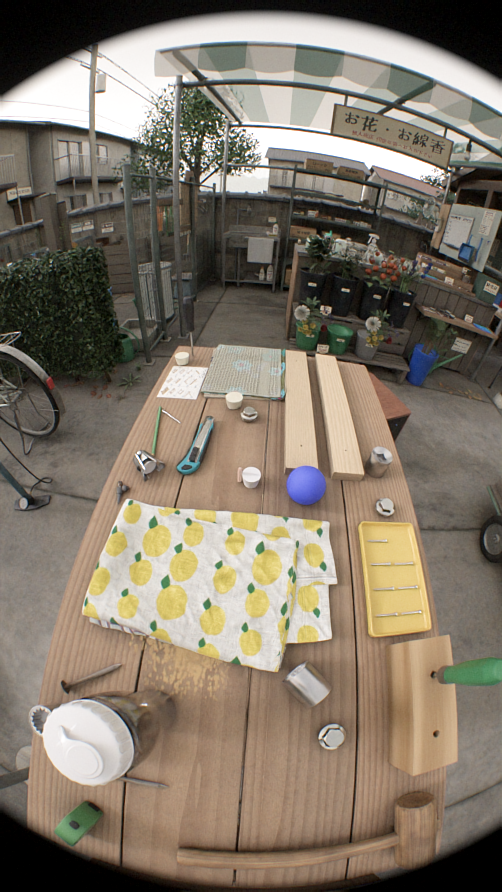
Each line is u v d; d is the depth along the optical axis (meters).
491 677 0.162
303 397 0.676
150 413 0.633
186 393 0.689
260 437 0.608
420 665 0.268
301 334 2.021
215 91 1.030
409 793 0.178
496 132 0.572
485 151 1.036
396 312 2.001
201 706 0.277
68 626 0.318
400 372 2.378
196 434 0.580
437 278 1.956
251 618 0.352
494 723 0.628
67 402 1.761
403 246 3.201
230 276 3.833
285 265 3.661
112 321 1.656
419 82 0.487
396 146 1.113
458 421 1.988
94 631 0.322
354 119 1.009
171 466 0.537
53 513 1.200
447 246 2.562
